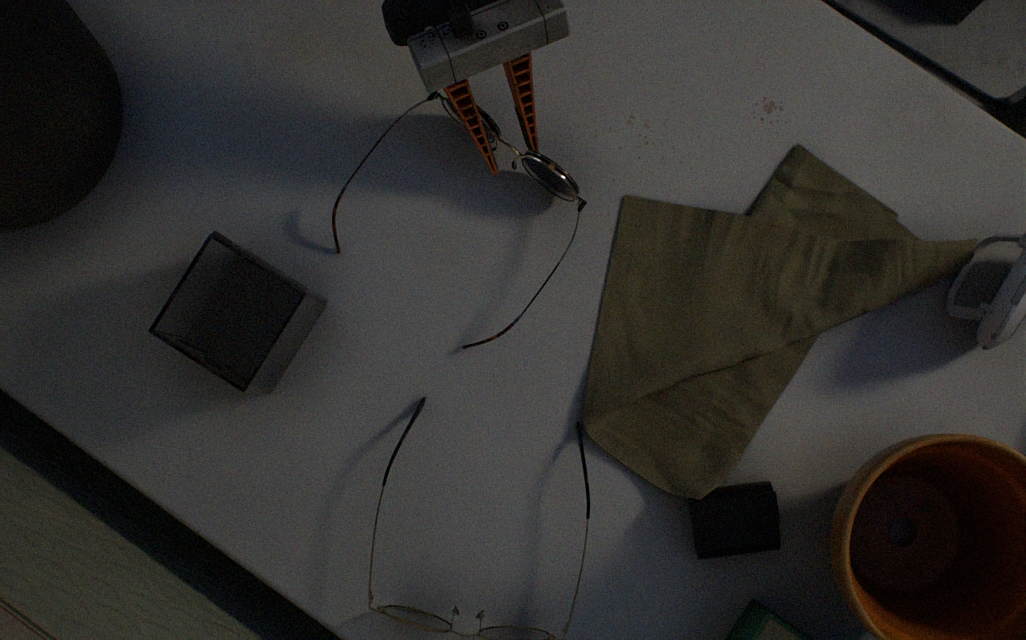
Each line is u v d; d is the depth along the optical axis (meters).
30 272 0.844
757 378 0.826
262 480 0.830
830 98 0.840
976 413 0.822
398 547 0.824
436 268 0.838
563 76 0.845
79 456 0.971
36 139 0.713
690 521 0.821
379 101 0.847
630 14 0.848
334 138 0.846
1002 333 0.756
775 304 0.825
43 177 0.754
